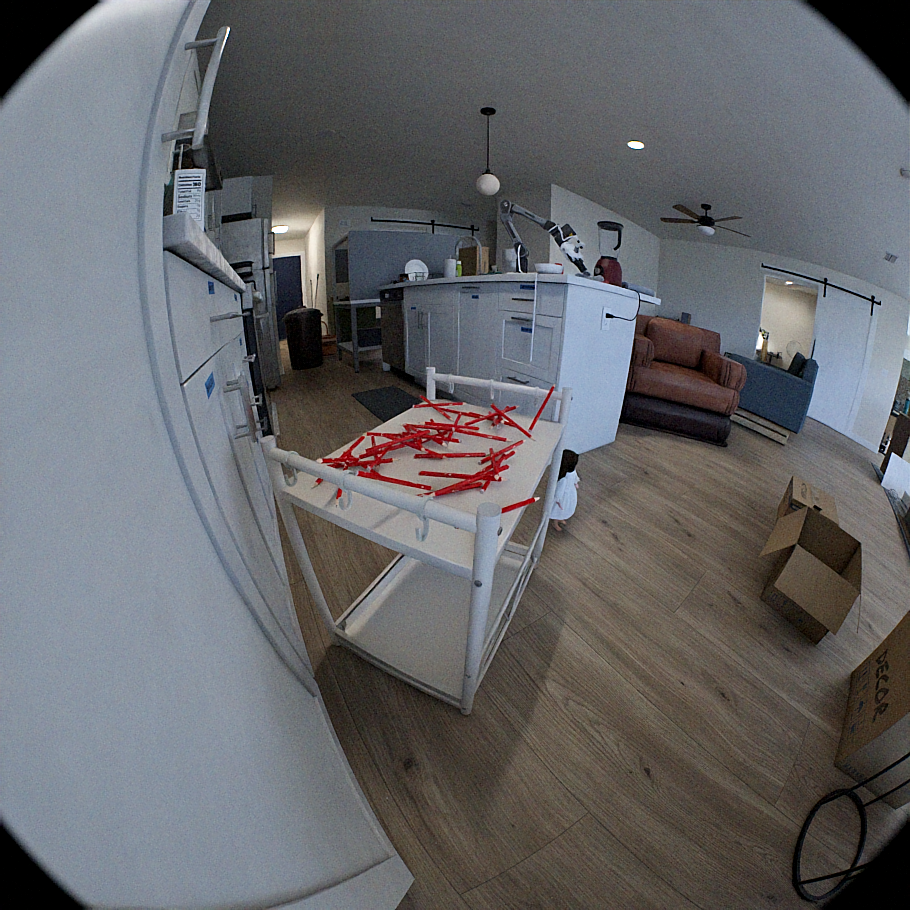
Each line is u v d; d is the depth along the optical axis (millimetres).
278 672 343
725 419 1837
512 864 280
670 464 1646
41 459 58
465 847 320
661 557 1017
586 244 3750
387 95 1306
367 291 3005
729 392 1738
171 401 224
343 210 4068
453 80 1160
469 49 828
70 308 73
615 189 2821
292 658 438
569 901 182
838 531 664
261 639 338
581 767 459
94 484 98
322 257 4467
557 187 3121
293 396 2669
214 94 749
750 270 3301
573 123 1569
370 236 2741
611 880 204
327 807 204
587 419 1645
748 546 1005
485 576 355
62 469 72
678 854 206
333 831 170
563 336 1312
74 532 74
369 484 388
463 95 1349
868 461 1786
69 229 54
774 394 1849
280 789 149
